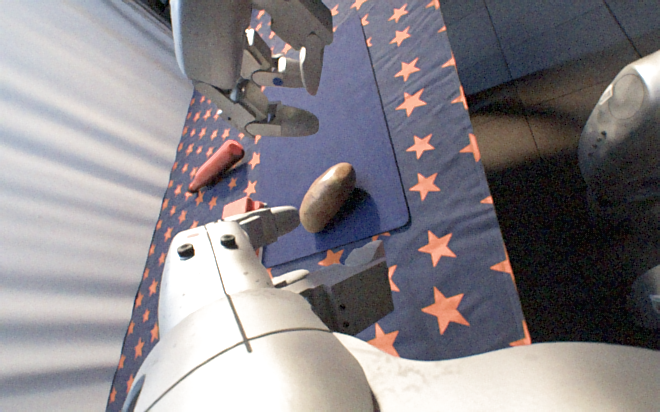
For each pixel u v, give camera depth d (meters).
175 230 0.673
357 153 0.386
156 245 0.713
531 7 1.145
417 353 0.259
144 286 0.673
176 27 0.141
